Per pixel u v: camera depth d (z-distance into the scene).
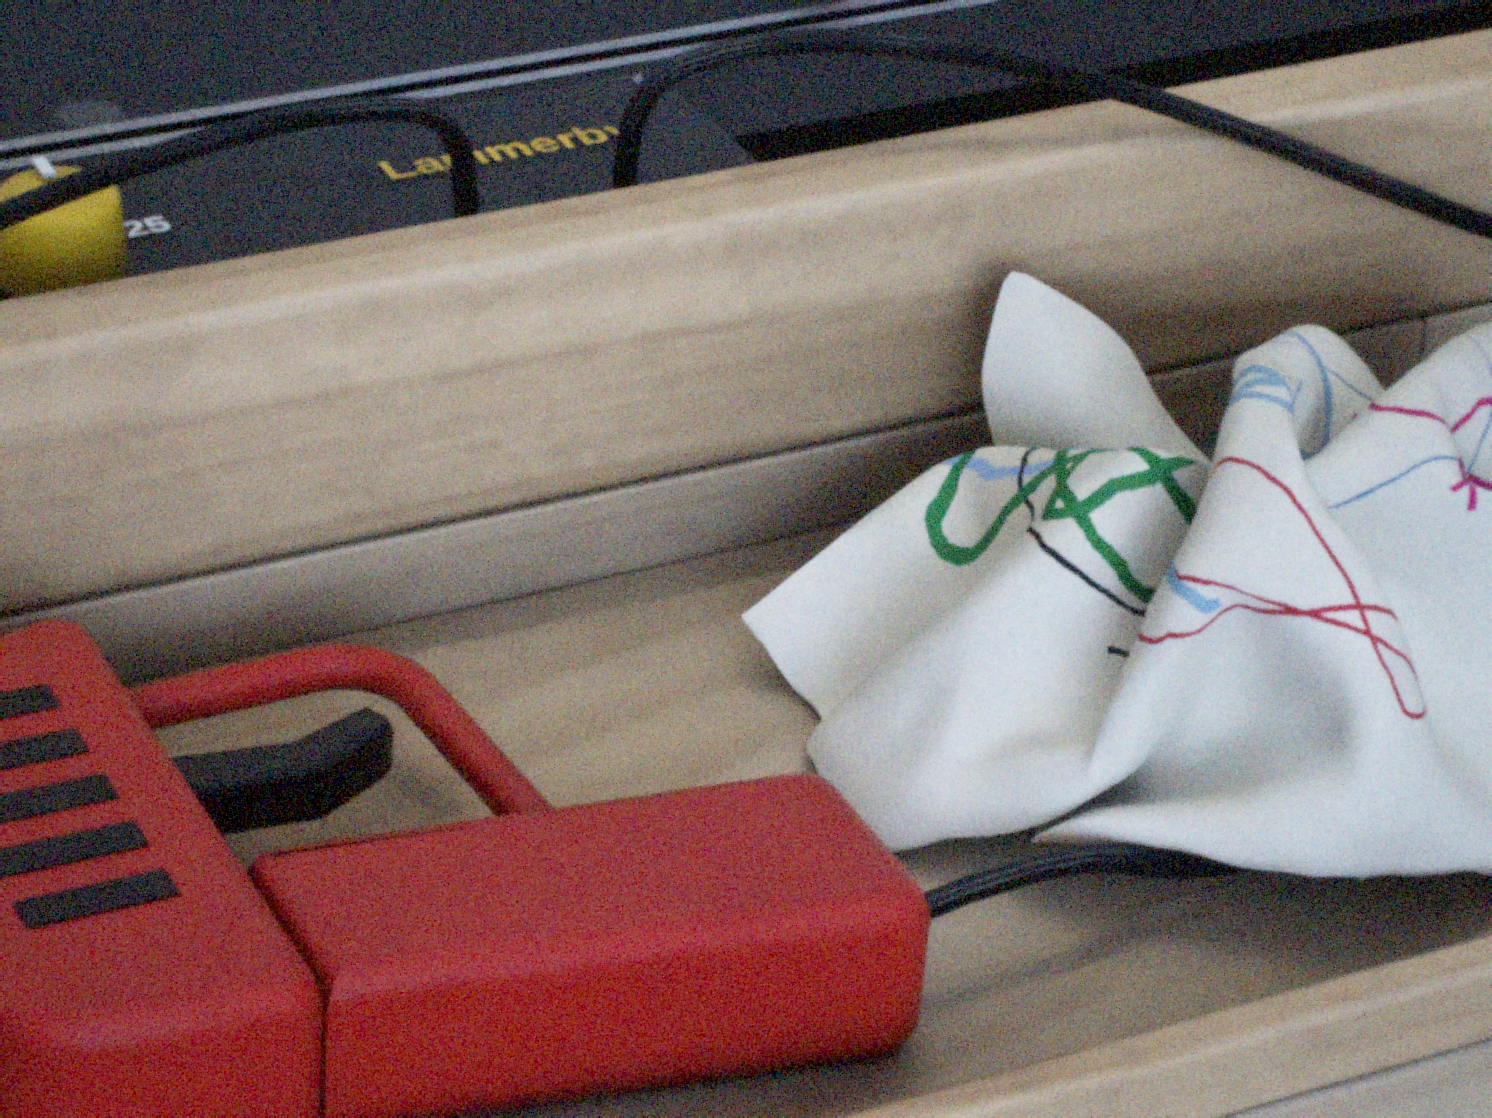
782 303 0.694
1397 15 0.845
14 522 0.650
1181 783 0.641
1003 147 0.706
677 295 0.684
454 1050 0.574
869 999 0.591
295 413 0.662
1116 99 0.708
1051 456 0.666
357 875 0.582
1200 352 0.740
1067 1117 0.578
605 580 0.703
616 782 0.655
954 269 0.706
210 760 0.619
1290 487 0.620
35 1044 0.550
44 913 0.567
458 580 0.693
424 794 0.650
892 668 0.652
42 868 0.575
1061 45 0.827
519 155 0.738
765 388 0.701
